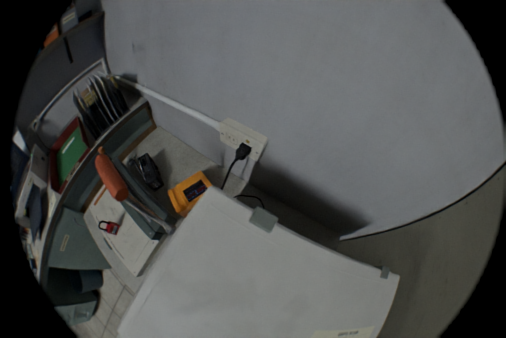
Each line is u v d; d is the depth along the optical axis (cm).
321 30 11.3
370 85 13.3
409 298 8.7
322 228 49.5
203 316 8.4
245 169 48.2
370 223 34.7
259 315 9.5
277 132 29.3
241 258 12.9
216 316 8.7
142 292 7.8
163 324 6.2
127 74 39.5
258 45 16.8
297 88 19.9
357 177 26.2
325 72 15.7
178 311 8.0
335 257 14.3
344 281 12.5
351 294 11.3
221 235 13.8
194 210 14.6
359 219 36.3
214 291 10.4
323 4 8.0
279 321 9.3
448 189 10.8
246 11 12.4
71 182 20.8
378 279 12.4
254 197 51.1
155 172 41.4
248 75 22.0
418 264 13.1
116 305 33.5
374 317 8.2
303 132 25.9
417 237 18.3
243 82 23.6
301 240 15.0
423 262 12.0
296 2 9.2
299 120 24.4
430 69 5.3
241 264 12.6
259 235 14.6
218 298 10.0
